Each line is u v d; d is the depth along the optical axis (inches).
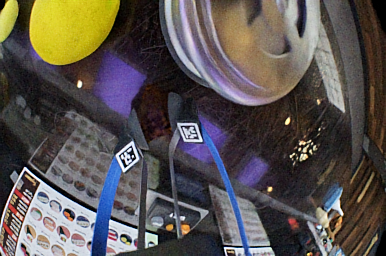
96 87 6.00
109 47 5.37
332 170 13.89
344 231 83.50
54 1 2.12
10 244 2.53
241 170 9.77
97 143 7.26
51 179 7.88
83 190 8.67
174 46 3.27
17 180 5.61
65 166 7.58
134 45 5.55
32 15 2.05
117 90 6.26
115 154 4.34
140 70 6.06
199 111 7.36
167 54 5.95
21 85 4.70
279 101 7.78
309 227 23.79
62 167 7.58
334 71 7.31
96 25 3.30
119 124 7.01
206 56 1.98
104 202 3.33
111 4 3.47
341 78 7.67
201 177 9.44
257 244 18.19
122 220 10.60
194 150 8.38
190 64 3.47
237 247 17.14
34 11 2.00
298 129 9.07
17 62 4.04
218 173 9.52
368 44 25.64
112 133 7.16
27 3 2.88
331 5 27.09
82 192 8.74
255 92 2.20
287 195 13.03
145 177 3.86
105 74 5.84
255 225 14.55
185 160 8.61
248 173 10.06
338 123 9.92
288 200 13.65
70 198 9.07
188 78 6.55
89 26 3.14
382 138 38.82
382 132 37.37
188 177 9.27
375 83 32.16
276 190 11.99
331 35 6.06
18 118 5.39
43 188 7.36
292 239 23.50
